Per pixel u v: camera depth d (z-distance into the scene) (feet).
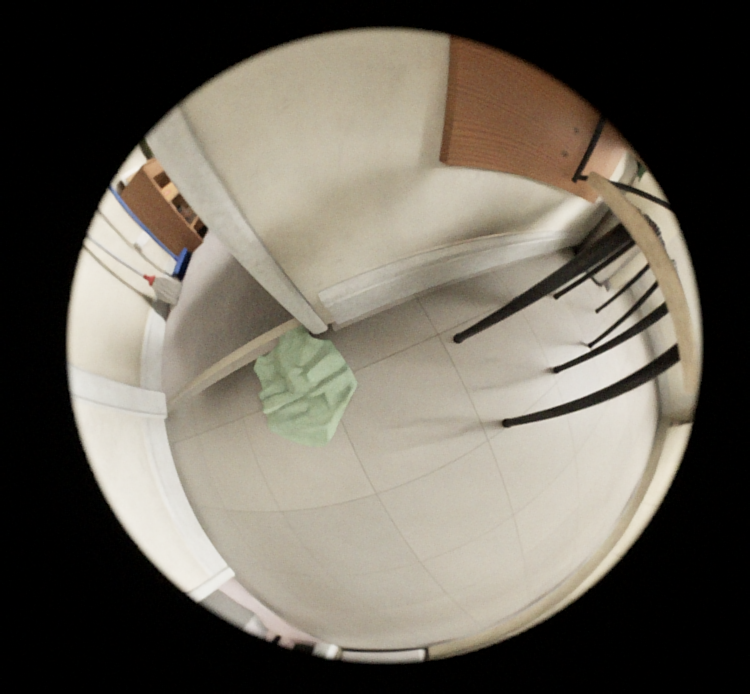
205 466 1.126
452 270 1.479
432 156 0.506
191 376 1.463
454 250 1.234
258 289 1.746
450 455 1.198
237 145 0.191
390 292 1.435
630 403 0.974
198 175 0.173
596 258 0.290
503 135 0.322
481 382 1.354
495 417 1.260
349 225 0.767
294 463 1.209
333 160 0.428
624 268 1.162
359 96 0.189
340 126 0.297
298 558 0.837
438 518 1.020
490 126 0.288
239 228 0.458
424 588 0.664
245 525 0.927
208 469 1.118
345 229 0.781
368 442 1.261
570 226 1.327
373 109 0.254
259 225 0.537
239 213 0.415
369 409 1.337
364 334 1.516
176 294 1.824
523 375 1.343
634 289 1.540
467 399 1.322
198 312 1.750
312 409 1.298
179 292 1.909
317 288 1.095
